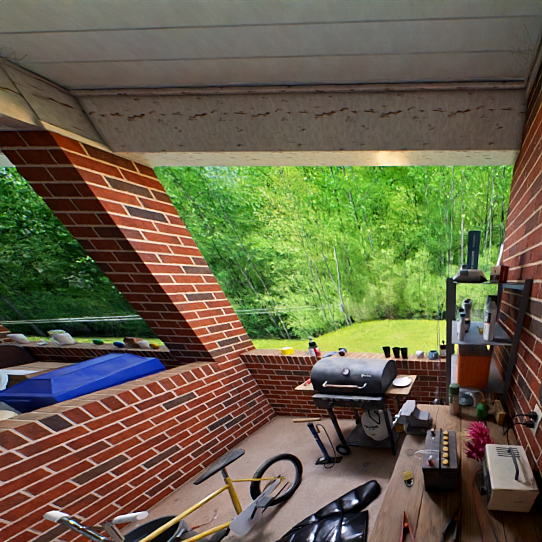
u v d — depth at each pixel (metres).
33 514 1.054
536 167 0.870
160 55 0.918
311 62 0.934
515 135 1.108
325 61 0.929
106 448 1.267
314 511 1.469
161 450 1.504
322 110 1.097
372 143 1.155
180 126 1.161
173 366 2.133
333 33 0.822
